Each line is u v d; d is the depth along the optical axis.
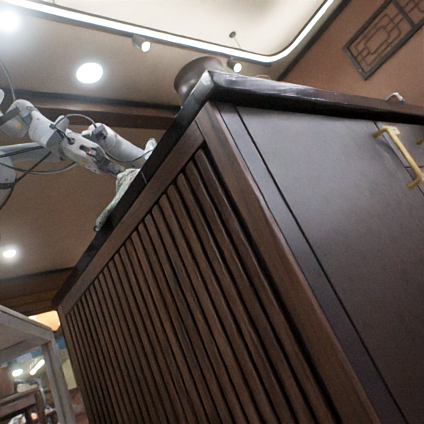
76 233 5.388
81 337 1.192
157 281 0.863
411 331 0.635
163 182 0.797
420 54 3.160
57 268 6.144
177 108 3.889
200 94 0.687
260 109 0.753
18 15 2.482
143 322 0.917
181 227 0.782
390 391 0.542
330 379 0.540
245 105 0.738
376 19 3.394
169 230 0.810
